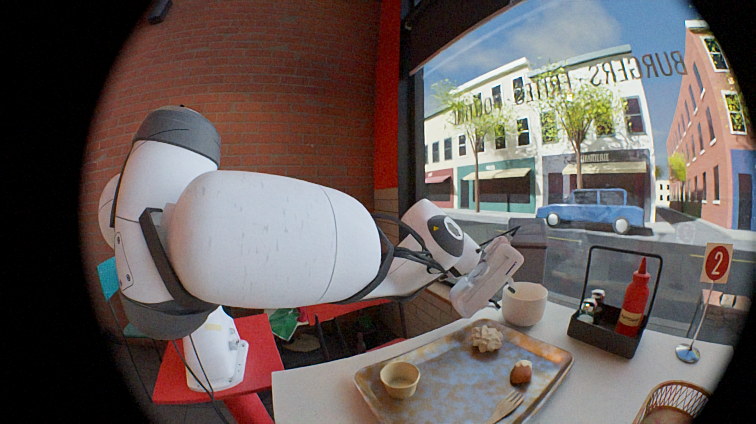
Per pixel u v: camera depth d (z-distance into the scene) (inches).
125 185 2.52
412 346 15.98
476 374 12.31
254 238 4.03
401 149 52.17
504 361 13.28
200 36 28.53
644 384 6.55
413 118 51.97
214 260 3.31
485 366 13.03
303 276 5.09
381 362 12.75
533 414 7.42
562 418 7.13
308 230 5.23
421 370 13.06
